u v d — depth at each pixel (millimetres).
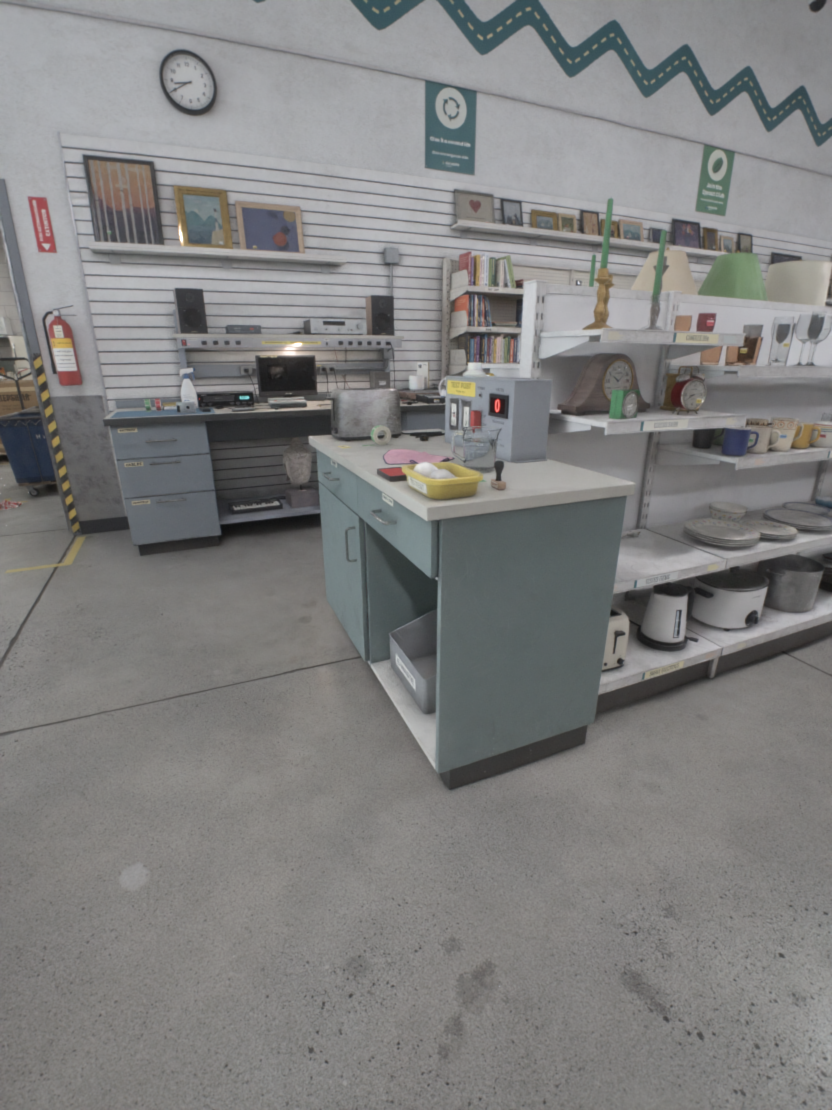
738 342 1687
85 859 1272
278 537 3604
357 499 1707
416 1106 840
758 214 5122
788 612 2200
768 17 4466
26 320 3154
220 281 3495
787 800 1440
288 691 1938
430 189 3841
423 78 3567
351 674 2043
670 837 1334
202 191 3275
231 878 1231
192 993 997
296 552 3326
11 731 1718
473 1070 886
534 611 1376
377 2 3330
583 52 3948
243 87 3209
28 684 1968
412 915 1149
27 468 4585
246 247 3430
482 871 1250
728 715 1795
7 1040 913
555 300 1733
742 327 2104
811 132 5057
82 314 3267
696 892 1192
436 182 3829
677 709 1830
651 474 2136
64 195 3041
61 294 3191
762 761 1585
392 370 4173
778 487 2534
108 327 3340
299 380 3741
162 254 3280
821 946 1069
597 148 4247
